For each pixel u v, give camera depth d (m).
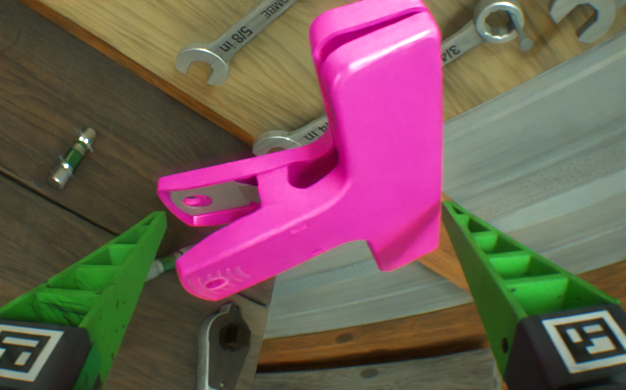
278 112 0.445
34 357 0.102
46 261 0.360
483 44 0.330
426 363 0.847
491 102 0.446
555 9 0.254
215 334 0.395
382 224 0.168
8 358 0.101
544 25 0.301
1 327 0.112
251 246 0.151
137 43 0.419
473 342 0.853
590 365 0.076
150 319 0.387
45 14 0.439
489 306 0.114
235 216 0.190
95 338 0.116
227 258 0.153
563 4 0.250
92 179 0.405
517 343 0.094
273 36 0.378
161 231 0.177
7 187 0.363
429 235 0.190
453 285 0.762
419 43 0.104
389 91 0.114
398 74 0.110
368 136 0.126
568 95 0.407
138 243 0.157
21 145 0.381
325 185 0.149
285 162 0.160
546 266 0.114
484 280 0.119
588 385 0.073
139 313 0.384
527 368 0.087
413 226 0.178
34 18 0.427
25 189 0.371
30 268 0.351
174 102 0.478
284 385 1.119
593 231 0.563
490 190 0.547
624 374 0.072
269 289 0.460
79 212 0.390
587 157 0.460
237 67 0.414
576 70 0.386
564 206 0.545
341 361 1.106
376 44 0.106
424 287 0.790
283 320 1.064
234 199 0.182
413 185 0.153
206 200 0.185
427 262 0.634
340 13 0.114
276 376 1.158
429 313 0.863
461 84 0.365
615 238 0.558
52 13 0.437
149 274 0.387
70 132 0.409
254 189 0.171
